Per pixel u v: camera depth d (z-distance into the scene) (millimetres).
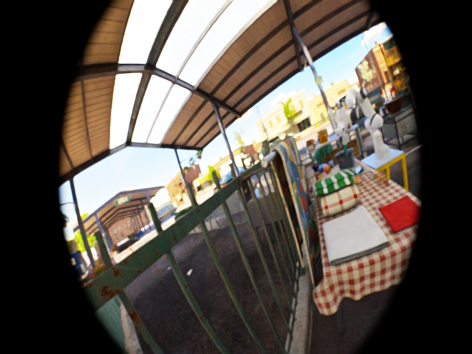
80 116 2384
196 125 8555
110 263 143
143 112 5317
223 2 2945
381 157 920
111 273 137
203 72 5124
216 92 6614
